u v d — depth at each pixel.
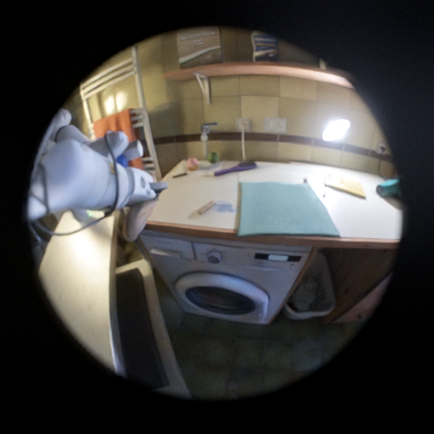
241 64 0.449
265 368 0.705
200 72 0.530
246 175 0.714
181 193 0.629
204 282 0.596
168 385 0.545
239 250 0.496
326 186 0.605
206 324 0.993
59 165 0.099
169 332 0.946
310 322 0.895
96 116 0.886
